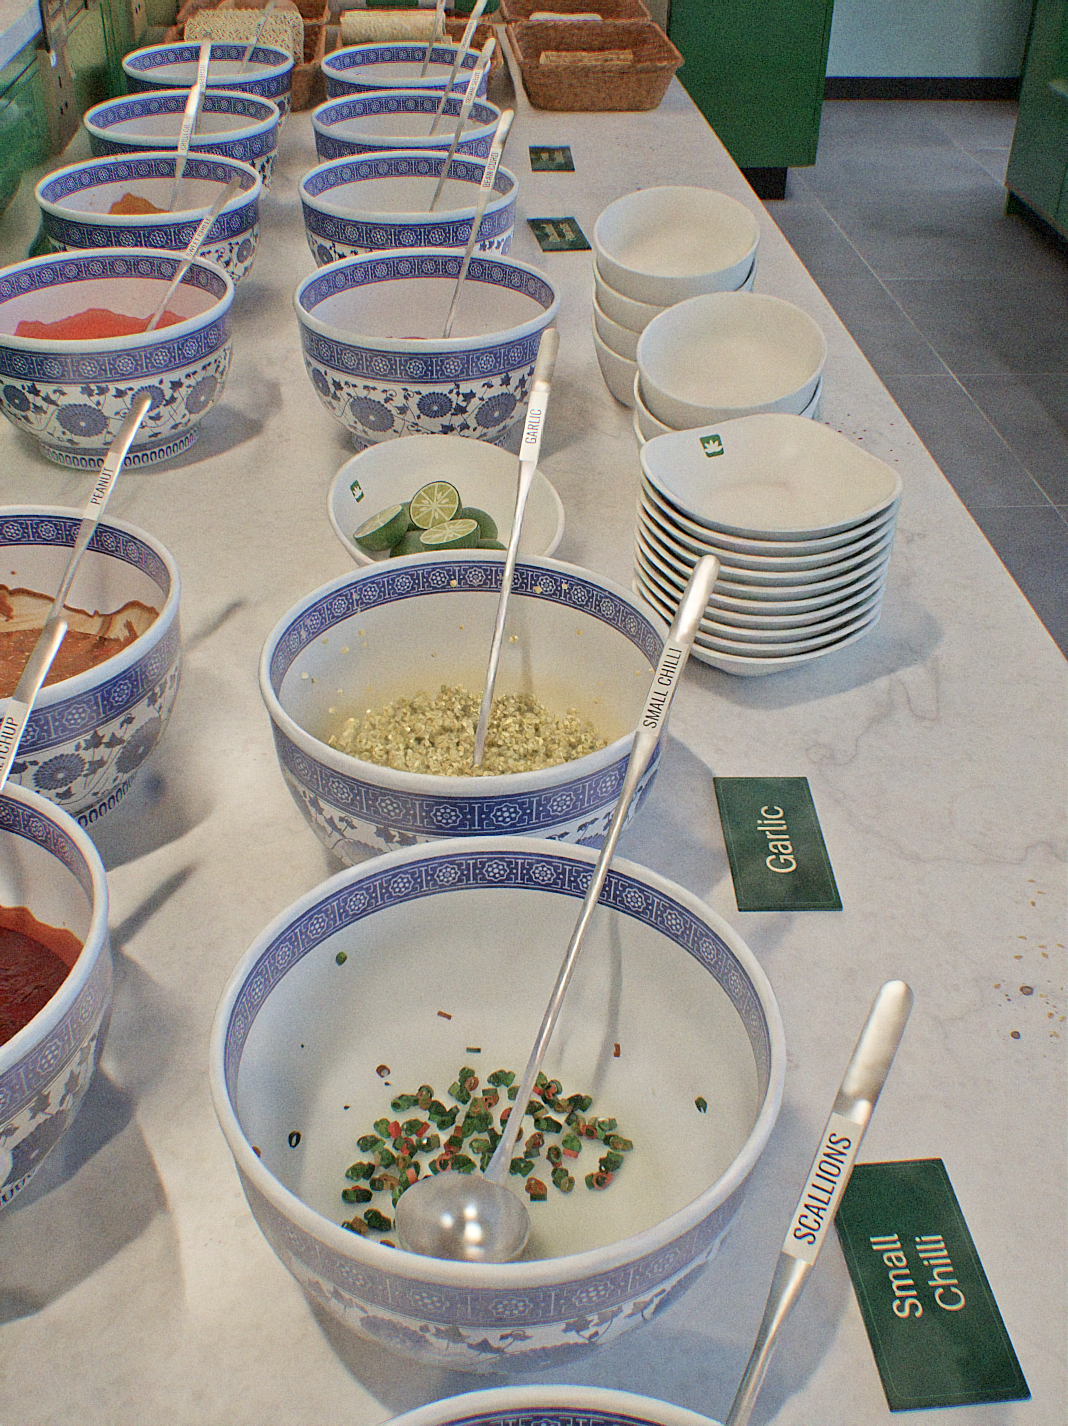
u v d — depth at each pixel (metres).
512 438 0.999
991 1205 0.507
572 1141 0.505
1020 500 2.703
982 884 0.641
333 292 0.987
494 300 1.013
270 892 0.632
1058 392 3.108
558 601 0.670
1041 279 3.681
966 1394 0.448
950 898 0.634
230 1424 0.441
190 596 0.828
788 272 1.277
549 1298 0.382
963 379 3.156
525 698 0.690
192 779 0.694
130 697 0.612
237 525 0.895
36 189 1.113
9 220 1.152
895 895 0.635
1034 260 3.798
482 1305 0.382
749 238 1.000
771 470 0.774
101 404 0.895
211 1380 0.452
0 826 0.538
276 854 0.652
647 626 0.631
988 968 0.600
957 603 0.832
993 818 0.678
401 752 0.652
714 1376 0.456
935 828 0.672
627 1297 0.395
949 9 5.014
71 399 0.891
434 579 0.672
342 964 0.506
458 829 0.549
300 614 0.632
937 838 0.666
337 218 1.088
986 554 0.878
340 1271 0.392
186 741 0.718
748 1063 0.462
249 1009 0.460
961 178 4.397
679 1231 0.385
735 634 0.716
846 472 0.753
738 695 0.756
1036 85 3.831
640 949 0.509
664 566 0.735
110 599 0.714
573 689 0.682
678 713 0.742
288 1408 0.445
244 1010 0.456
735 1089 0.475
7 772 0.526
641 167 1.535
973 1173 0.518
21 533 0.705
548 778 0.539
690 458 0.764
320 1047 0.505
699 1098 0.492
